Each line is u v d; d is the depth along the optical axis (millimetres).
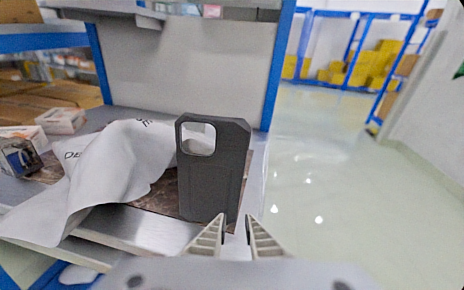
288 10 477
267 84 573
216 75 604
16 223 224
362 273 70
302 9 5106
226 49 562
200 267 74
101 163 223
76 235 249
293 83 5786
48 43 588
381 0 5343
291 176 1585
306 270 72
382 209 1329
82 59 2409
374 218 1248
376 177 1678
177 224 257
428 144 1858
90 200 196
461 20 1654
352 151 2093
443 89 1817
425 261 1013
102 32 628
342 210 1287
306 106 3624
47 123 489
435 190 1582
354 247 1046
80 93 801
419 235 1160
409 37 2409
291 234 1086
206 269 73
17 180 304
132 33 606
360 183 1578
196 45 577
